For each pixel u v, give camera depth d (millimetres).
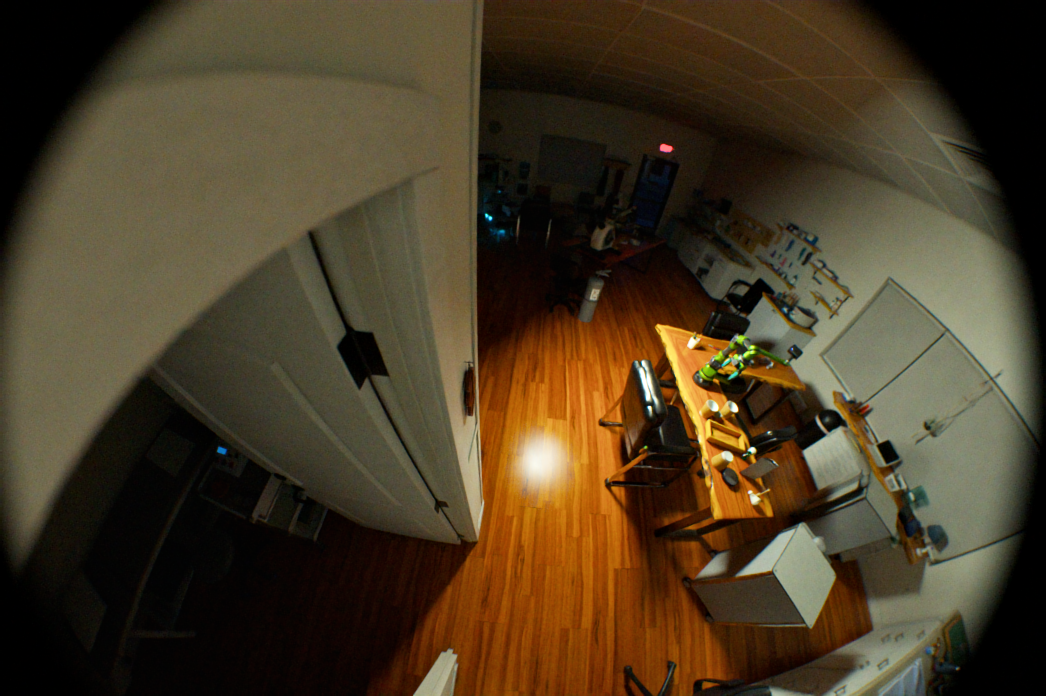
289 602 1335
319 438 530
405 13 100
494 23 1208
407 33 114
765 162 3121
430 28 134
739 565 1286
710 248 4536
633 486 2144
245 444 680
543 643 1394
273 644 1129
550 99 4372
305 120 73
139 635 580
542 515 1958
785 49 556
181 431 1294
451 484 764
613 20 948
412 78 147
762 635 1308
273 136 63
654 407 1492
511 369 2882
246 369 352
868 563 1417
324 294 264
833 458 1923
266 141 61
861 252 1807
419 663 1253
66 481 550
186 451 1213
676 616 1485
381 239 227
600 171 5555
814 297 2605
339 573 1534
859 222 1748
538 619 1493
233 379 380
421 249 239
